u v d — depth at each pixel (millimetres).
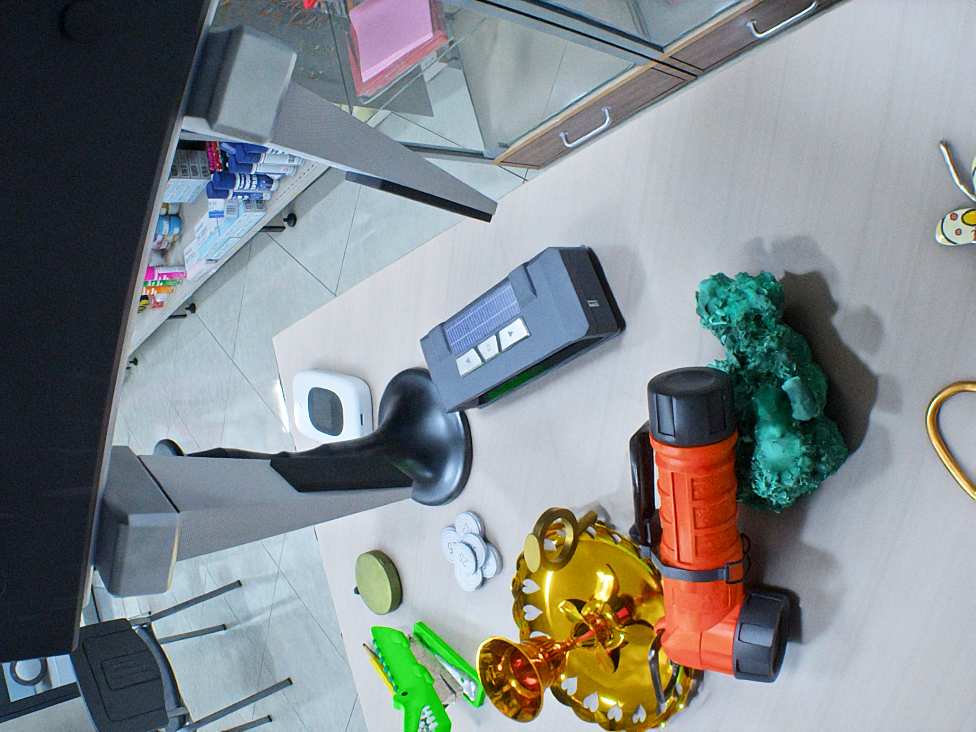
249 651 3057
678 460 270
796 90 277
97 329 97
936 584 253
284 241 2402
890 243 257
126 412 4052
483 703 466
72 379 96
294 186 1993
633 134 339
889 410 263
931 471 252
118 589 113
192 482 134
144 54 89
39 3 77
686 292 327
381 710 565
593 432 376
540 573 410
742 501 295
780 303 274
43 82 81
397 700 440
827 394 282
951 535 248
